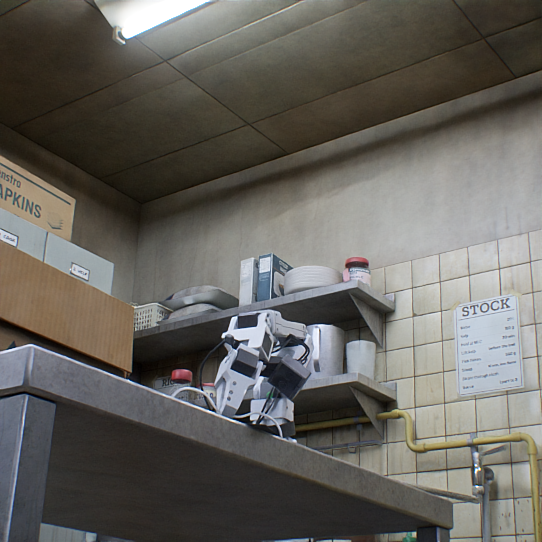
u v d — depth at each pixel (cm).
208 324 331.0
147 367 373.0
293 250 348.8
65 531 275.8
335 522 133.1
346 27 295.3
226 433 97.6
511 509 267.9
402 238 321.6
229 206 376.4
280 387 127.7
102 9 288.8
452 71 314.1
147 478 109.6
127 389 87.3
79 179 381.1
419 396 297.4
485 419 281.6
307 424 312.7
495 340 288.1
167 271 385.0
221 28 298.2
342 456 306.5
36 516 76.6
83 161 377.6
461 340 295.0
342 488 113.3
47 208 310.2
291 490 112.9
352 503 119.2
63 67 320.2
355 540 268.4
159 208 401.0
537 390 275.3
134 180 390.3
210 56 311.5
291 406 132.8
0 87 332.4
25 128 356.5
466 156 317.5
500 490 271.5
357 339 318.5
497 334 288.4
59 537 273.6
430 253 312.9
